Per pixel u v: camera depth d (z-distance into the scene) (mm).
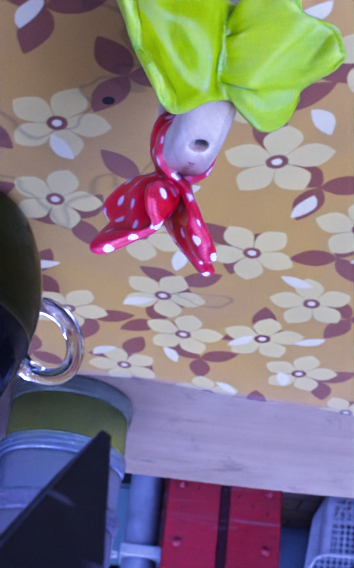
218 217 383
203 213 382
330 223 378
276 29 212
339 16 281
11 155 360
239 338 473
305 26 209
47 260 426
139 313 461
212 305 446
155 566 2167
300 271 412
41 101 331
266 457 618
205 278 426
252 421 566
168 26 218
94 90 323
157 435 603
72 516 86
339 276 412
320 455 605
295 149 340
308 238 389
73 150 354
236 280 424
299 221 379
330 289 423
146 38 215
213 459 631
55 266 430
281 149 341
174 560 2055
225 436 592
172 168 255
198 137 238
